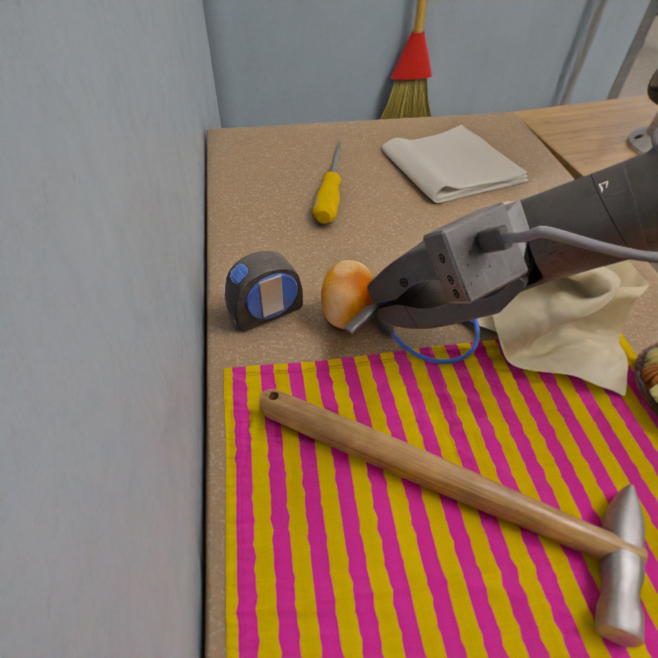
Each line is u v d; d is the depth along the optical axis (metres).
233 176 0.665
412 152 0.680
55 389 0.147
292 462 0.393
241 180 0.659
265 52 1.158
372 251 0.568
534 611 0.327
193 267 0.470
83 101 0.201
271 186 0.652
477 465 0.394
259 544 0.351
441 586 0.334
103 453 0.180
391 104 1.256
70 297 0.165
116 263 0.221
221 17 1.091
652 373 0.422
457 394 0.438
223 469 0.388
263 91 1.223
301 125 0.764
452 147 0.709
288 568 0.341
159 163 0.353
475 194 0.650
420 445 0.405
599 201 0.317
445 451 0.402
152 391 0.262
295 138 0.737
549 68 1.297
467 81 1.287
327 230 0.592
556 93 1.352
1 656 0.108
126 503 0.200
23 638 0.117
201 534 0.363
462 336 0.486
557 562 0.347
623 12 1.223
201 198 0.608
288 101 1.251
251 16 1.099
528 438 0.412
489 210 0.262
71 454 0.153
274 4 1.089
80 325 0.171
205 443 0.429
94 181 0.203
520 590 0.335
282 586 0.333
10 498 0.117
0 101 0.133
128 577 0.194
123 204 0.244
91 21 0.225
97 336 0.187
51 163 0.162
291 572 0.339
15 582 0.116
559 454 0.403
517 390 0.443
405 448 0.370
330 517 0.364
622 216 0.311
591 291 0.440
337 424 0.381
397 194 0.646
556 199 0.336
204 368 0.472
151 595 0.222
